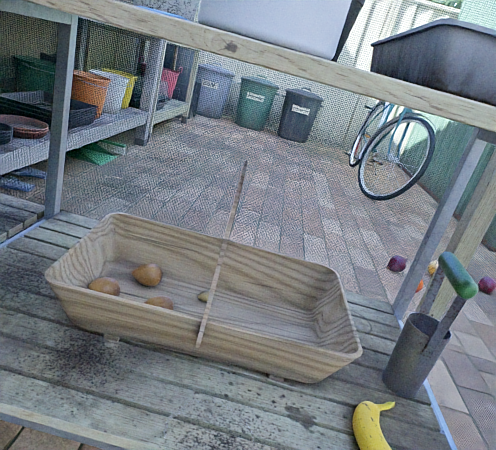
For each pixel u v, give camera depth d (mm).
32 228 901
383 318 897
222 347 590
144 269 729
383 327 862
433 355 640
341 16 377
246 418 553
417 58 405
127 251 806
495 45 333
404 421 624
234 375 621
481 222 918
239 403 584
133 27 314
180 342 596
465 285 566
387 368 693
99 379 549
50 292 690
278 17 347
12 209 918
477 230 925
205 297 736
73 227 915
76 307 575
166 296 667
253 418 556
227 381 606
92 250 702
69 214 967
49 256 787
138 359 601
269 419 562
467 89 353
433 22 355
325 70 311
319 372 598
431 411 661
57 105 857
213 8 365
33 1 316
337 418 595
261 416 563
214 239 810
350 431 581
